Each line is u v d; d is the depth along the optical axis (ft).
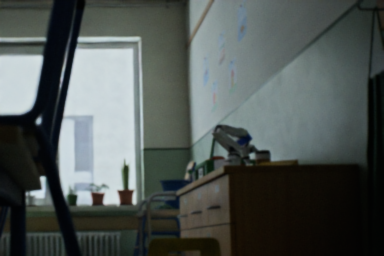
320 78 12.668
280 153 15.206
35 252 26.530
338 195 10.922
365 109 10.715
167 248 9.527
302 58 13.659
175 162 27.403
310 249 10.830
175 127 27.542
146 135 27.488
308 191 10.920
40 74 4.759
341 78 11.667
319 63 12.711
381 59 10.134
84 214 27.132
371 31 10.465
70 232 4.884
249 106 17.875
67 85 7.942
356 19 11.018
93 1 27.989
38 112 4.725
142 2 28.024
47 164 4.931
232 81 19.756
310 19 13.169
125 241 27.058
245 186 10.908
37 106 4.725
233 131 13.539
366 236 10.732
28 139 4.975
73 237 4.884
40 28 27.837
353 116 11.181
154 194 18.743
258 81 16.967
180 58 27.824
